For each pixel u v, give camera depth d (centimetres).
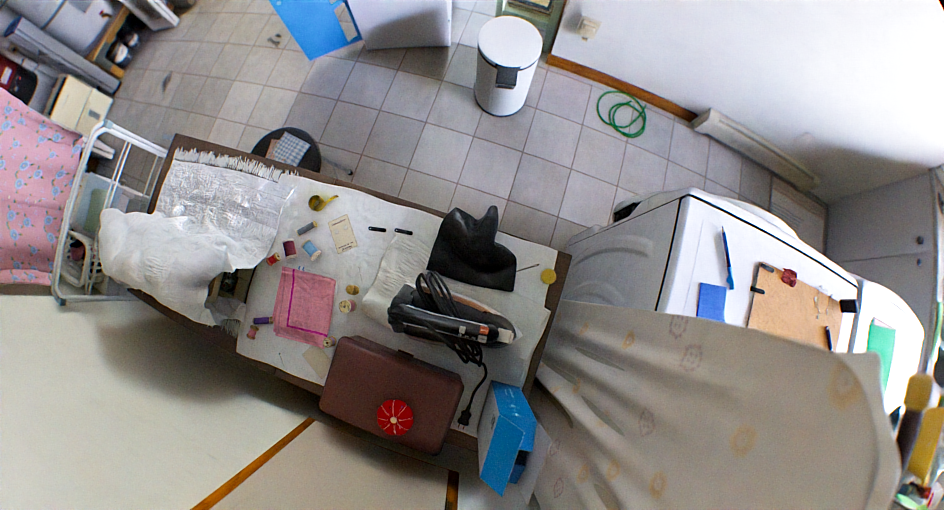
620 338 62.8
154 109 167.4
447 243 82.3
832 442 17.4
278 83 167.0
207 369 84.8
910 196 89.1
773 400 25.9
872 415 14.6
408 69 166.8
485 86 142.8
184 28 172.6
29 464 19.5
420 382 70.6
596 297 100.0
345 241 83.7
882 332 58.8
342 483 59.0
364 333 82.1
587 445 58.7
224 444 58.1
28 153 48.2
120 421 44.9
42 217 58.9
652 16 111.3
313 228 84.2
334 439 74.4
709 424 33.5
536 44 122.1
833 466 16.2
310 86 166.5
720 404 33.2
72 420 35.2
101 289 86.2
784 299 60.7
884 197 109.4
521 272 83.1
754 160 163.1
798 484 18.8
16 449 18.8
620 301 81.7
